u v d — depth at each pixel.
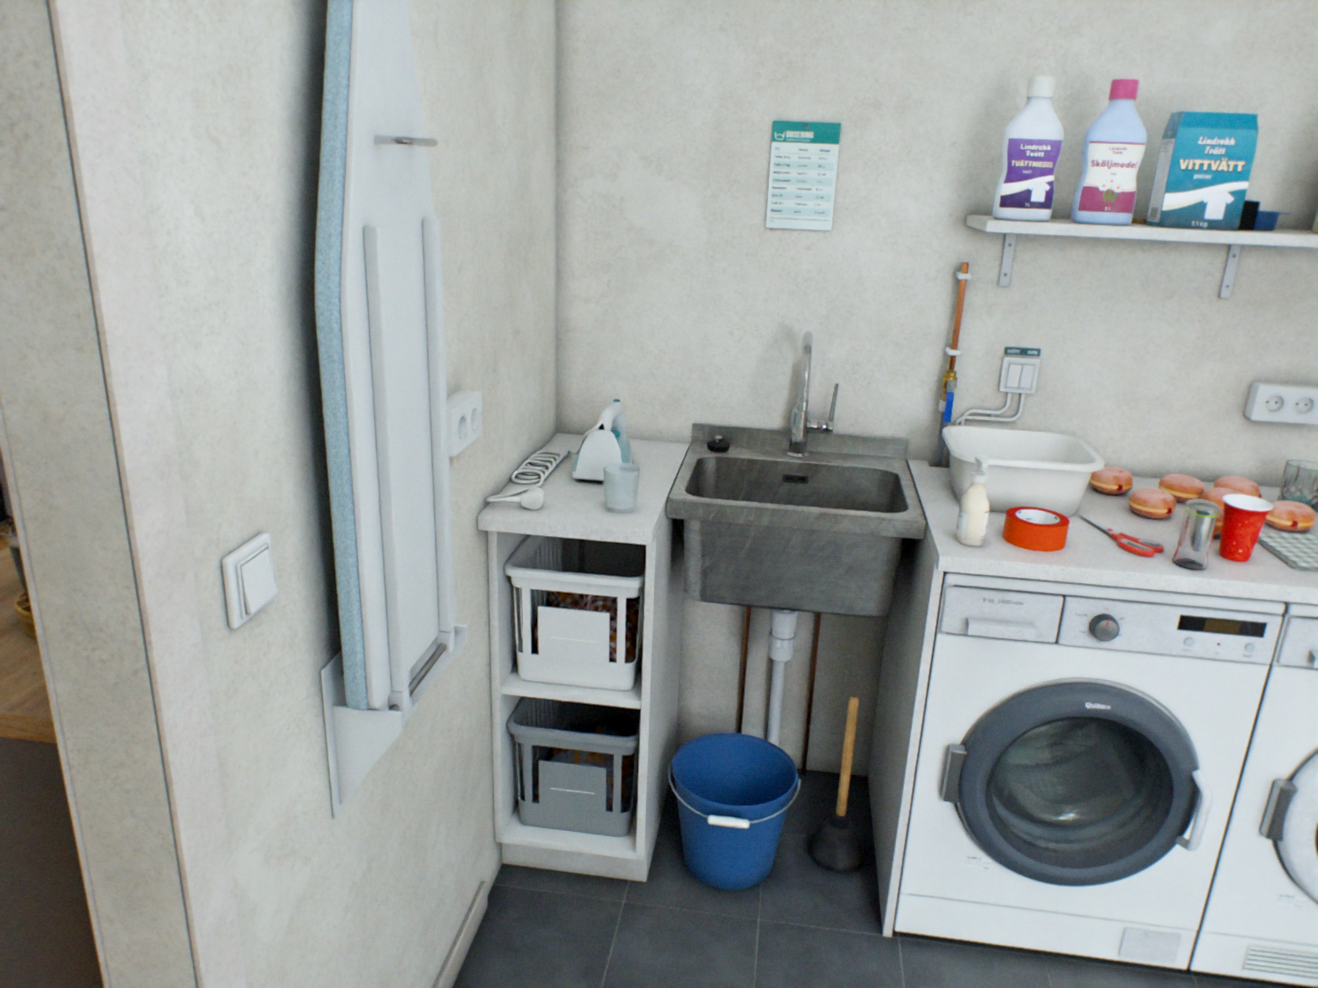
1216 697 1.796
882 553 1.974
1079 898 1.973
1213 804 1.866
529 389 2.144
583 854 2.197
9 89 0.748
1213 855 1.900
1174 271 2.114
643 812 2.078
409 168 1.228
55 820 1.196
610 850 2.122
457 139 1.586
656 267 2.266
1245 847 1.885
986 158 2.095
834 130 2.115
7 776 1.184
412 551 1.343
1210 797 1.766
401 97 1.187
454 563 1.741
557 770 2.113
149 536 0.874
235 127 0.974
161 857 0.977
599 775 2.102
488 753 2.056
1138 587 1.710
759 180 2.173
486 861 2.109
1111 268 2.130
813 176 2.150
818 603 2.035
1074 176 2.082
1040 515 1.853
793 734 2.608
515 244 1.952
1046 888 1.976
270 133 1.038
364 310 1.133
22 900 1.247
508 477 2.037
